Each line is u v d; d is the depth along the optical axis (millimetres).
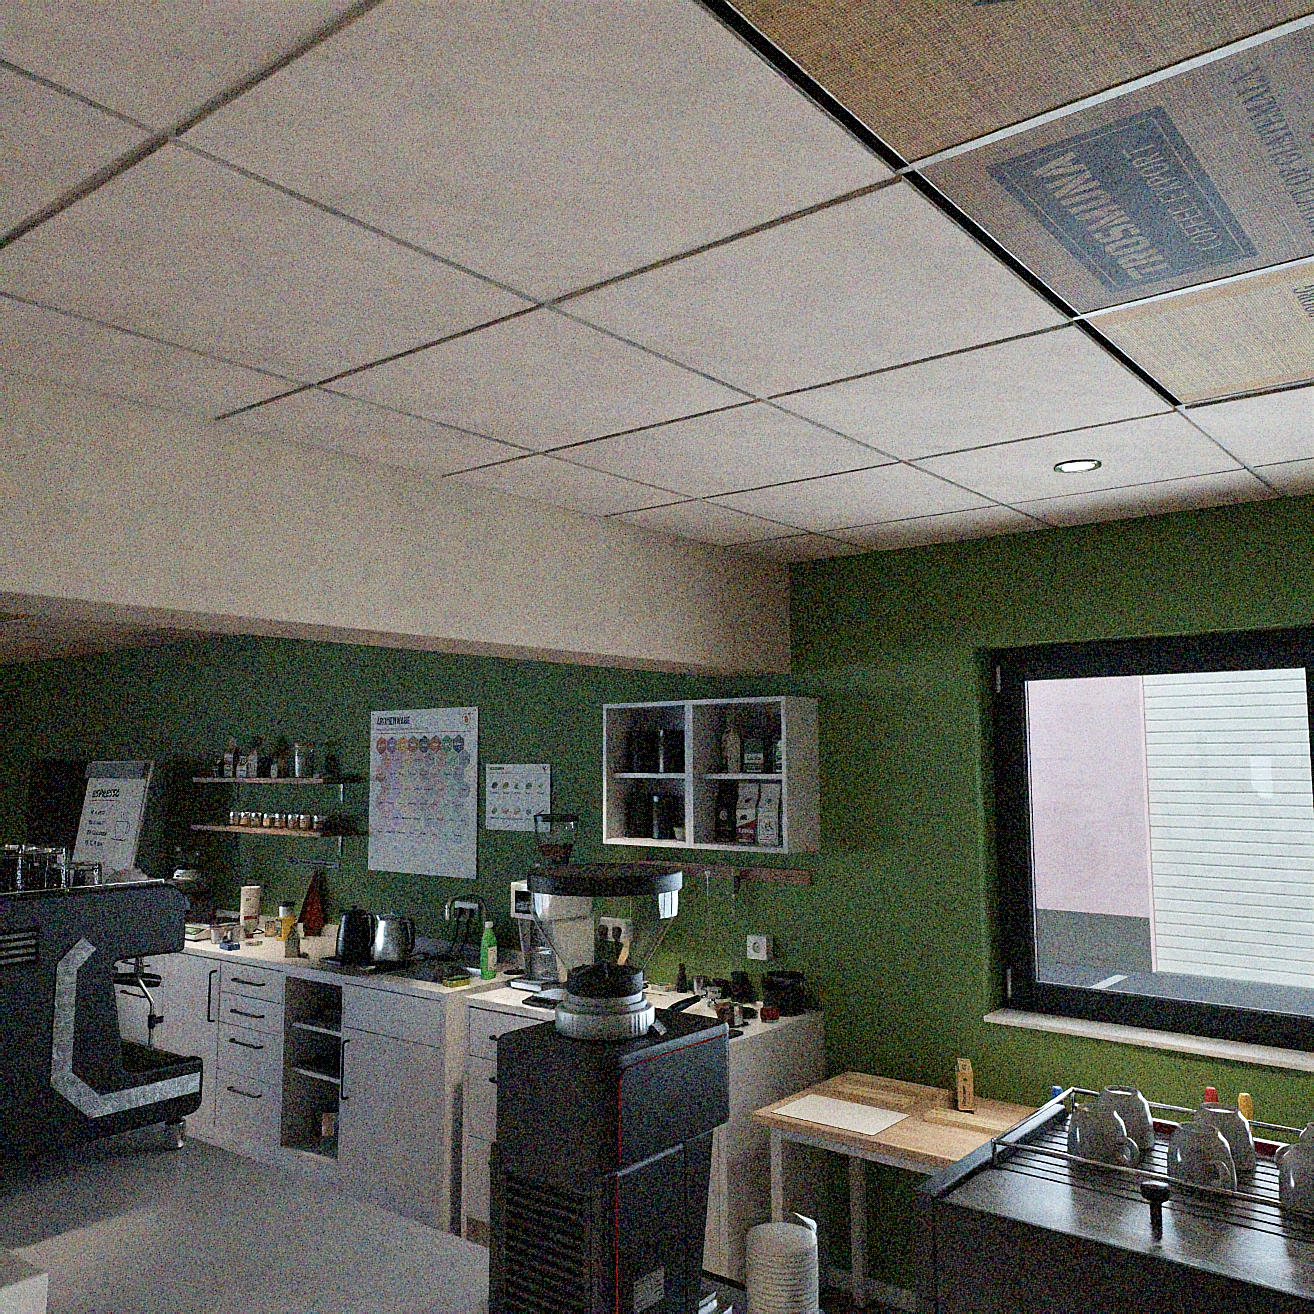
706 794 4235
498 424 2467
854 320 1896
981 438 2597
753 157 1385
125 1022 5848
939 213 1531
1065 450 2702
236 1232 2183
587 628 3338
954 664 3801
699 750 4217
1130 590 3465
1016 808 3766
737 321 1896
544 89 1244
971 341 1995
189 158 1386
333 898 5825
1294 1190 1075
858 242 1612
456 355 2049
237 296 1791
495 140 1344
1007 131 1350
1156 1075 3335
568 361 2081
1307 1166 1073
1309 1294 905
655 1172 1482
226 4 1109
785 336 1964
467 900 5204
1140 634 3441
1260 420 2483
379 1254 2077
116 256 1653
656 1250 1475
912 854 3851
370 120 1303
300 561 2595
